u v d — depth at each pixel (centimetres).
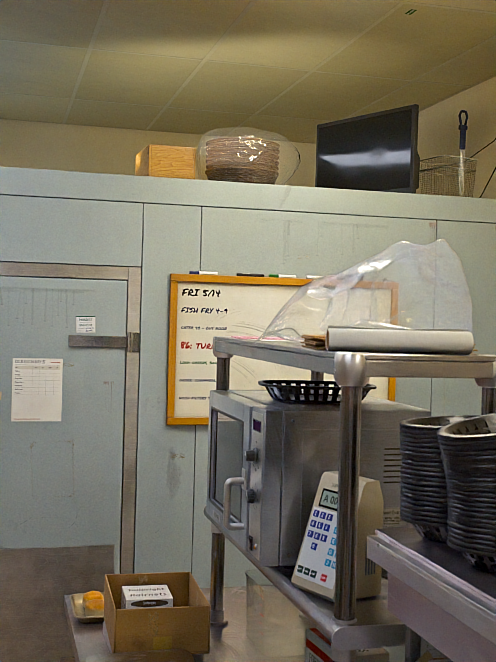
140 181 428.0
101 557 427.5
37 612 420.9
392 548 159.9
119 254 426.7
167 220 431.9
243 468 227.9
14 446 416.7
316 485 216.3
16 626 418.7
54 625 422.9
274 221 444.8
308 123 668.5
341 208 452.8
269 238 444.4
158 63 519.6
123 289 427.2
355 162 502.8
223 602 306.9
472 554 150.0
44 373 419.1
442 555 152.9
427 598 149.0
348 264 454.7
